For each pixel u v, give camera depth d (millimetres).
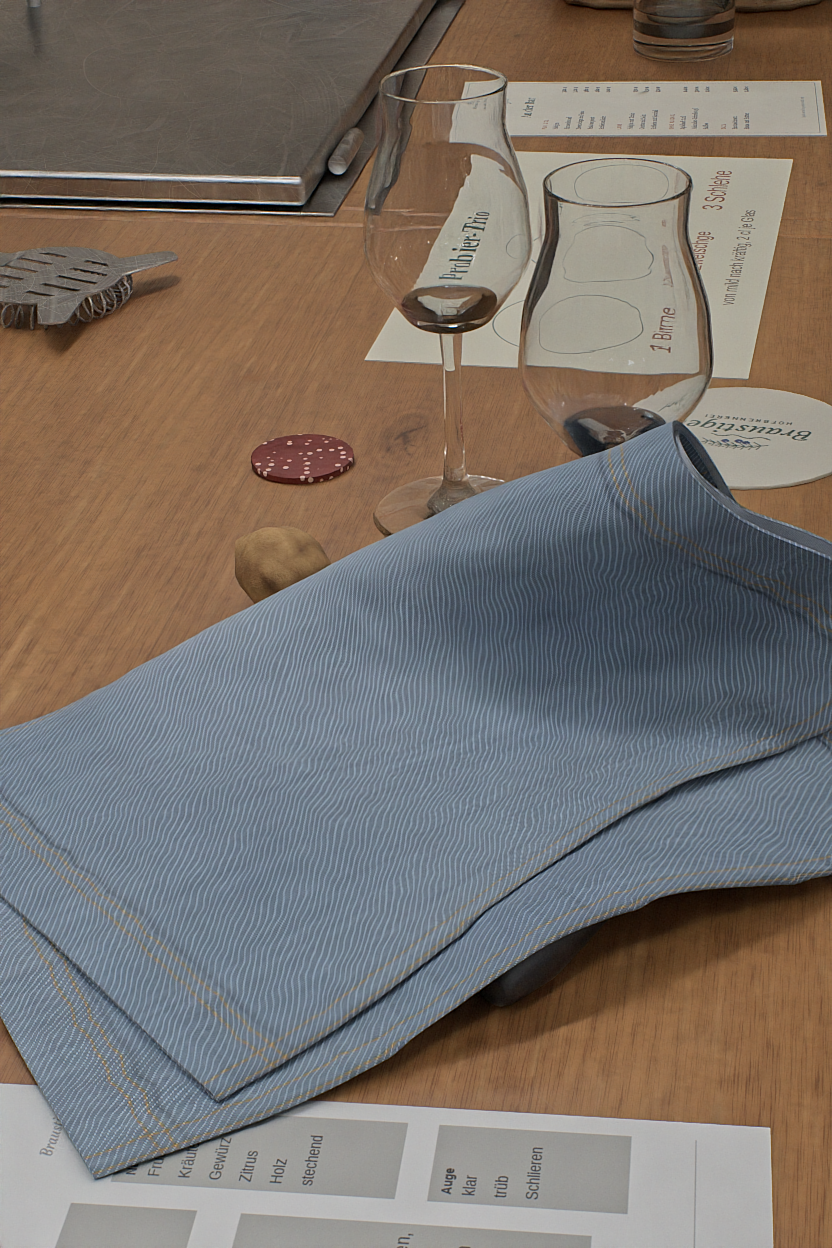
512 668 699
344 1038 565
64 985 587
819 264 1048
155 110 1242
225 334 999
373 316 1012
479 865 610
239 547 765
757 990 585
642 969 595
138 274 1070
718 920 612
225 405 930
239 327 1006
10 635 766
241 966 585
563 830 617
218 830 635
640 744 671
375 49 1336
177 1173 533
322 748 681
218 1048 562
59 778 666
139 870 621
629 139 1225
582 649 693
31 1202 527
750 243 1074
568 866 601
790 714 676
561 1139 539
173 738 682
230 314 1020
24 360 981
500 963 569
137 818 643
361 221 1125
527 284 1038
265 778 659
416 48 1397
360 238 1103
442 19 1455
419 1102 552
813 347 961
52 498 859
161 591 790
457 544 681
